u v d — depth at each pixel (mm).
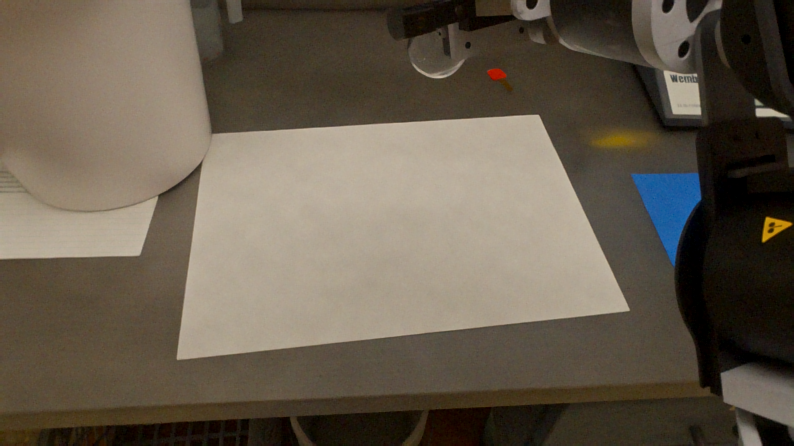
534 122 722
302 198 619
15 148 518
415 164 662
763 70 166
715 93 193
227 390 473
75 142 514
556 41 238
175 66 539
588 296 550
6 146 519
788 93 160
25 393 464
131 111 520
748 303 171
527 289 552
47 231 574
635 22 191
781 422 171
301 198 619
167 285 538
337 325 517
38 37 429
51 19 424
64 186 558
